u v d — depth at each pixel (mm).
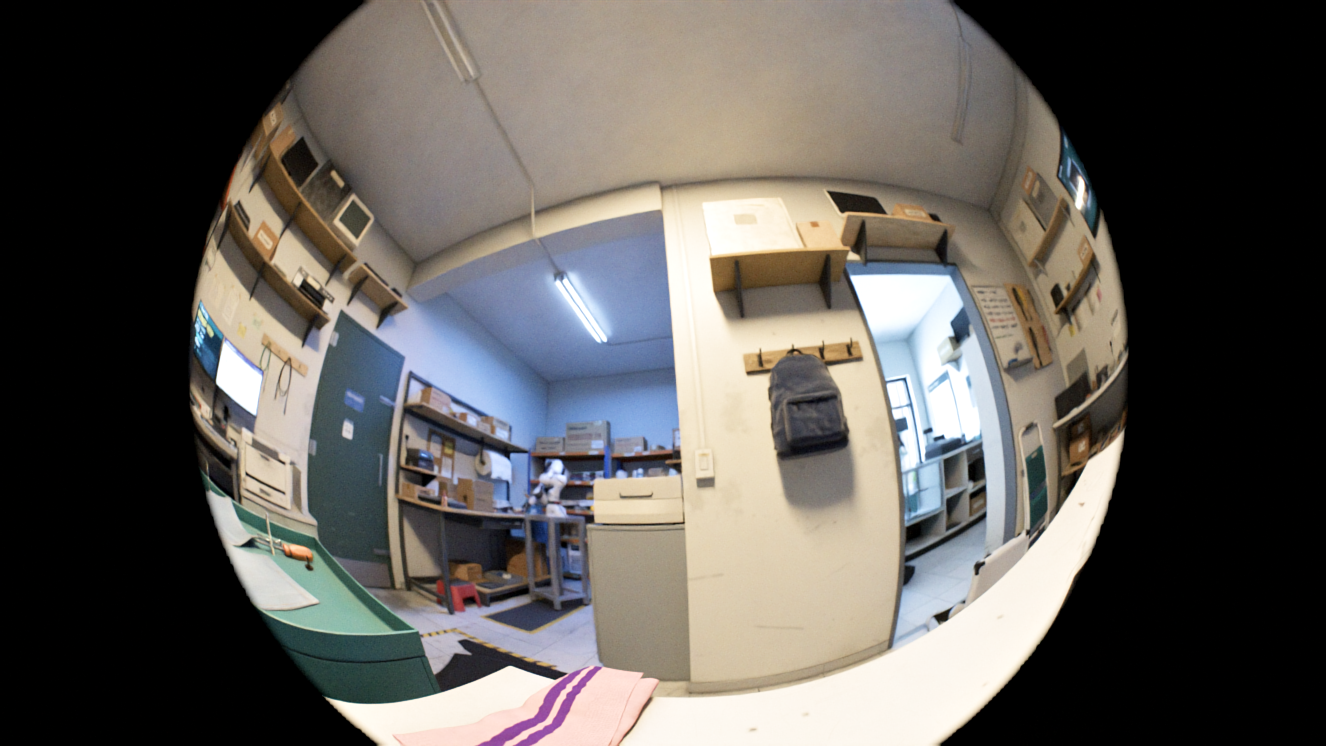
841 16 555
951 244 1463
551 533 2368
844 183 1826
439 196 1782
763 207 1517
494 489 3282
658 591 1221
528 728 69
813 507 1138
